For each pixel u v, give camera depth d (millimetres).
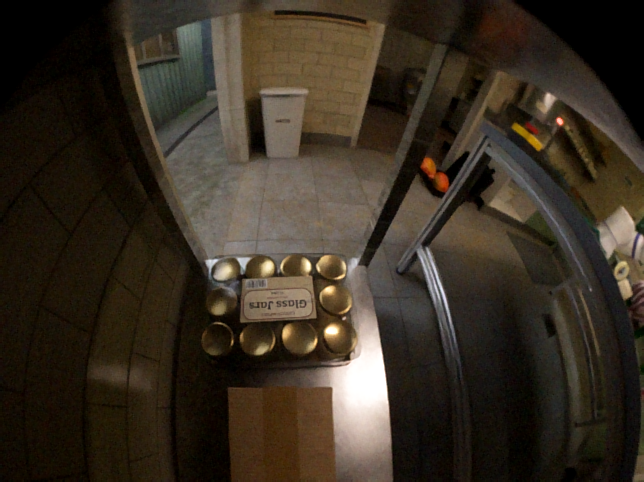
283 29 438
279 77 801
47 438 74
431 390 699
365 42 522
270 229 923
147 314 339
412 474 569
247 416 272
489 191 1107
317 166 1199
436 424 648
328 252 897
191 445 339
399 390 693
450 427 643
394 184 305
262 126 1173
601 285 101
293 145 1129
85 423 146
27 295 78
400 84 2130
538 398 701
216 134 1422
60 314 131
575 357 856
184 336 427
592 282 122
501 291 954
